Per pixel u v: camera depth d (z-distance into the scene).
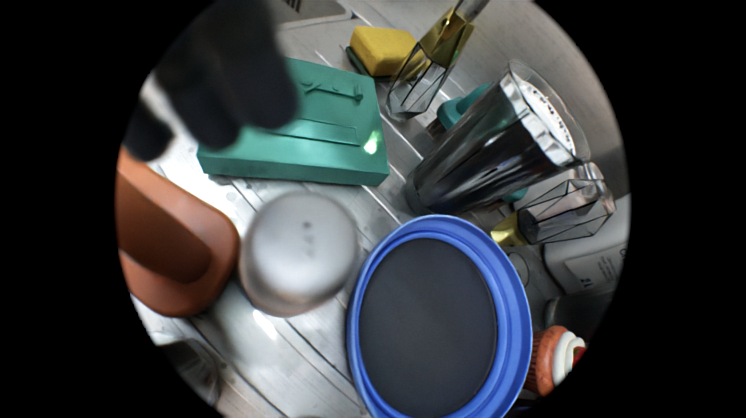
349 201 0.209
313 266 0.066
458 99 0.276
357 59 0.280
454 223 0.213
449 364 0.177
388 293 0.182
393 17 0.366
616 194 0.296
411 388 0.159
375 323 0.169
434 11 0.322
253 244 0.062
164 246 0.073
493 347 0.203
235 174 0.170
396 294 0.184
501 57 0.306
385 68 0.269
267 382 0.133
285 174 0.181
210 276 0.108
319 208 0.074
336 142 0.190
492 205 0.275
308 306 0.068
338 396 0.145
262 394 0.128
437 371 0.171
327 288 0.066
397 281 0.189
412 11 0.341
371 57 0.258
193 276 0.099
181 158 0.163
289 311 0.081
